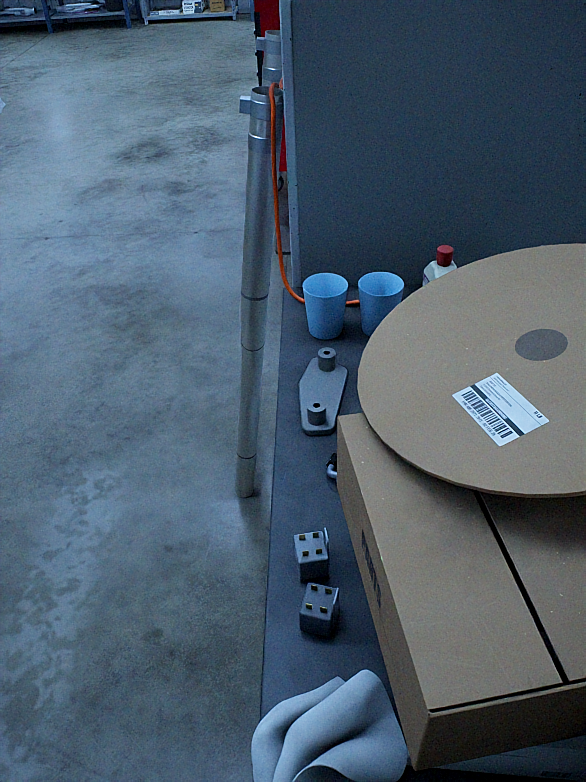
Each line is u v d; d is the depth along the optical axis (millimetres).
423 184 1246
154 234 3717
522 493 603
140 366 2783
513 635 548
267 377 2694
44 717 1662
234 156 4591
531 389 700
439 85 1123
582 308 773
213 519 2143
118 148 4820
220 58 6771
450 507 656
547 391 690
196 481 2273
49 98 5934
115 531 2119
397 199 1268
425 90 1129
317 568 832
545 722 558
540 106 1142
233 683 1719
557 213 1280
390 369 804
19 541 2100
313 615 761
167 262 3461
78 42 7724
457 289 888
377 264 1366
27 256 3583
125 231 3762
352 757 630
